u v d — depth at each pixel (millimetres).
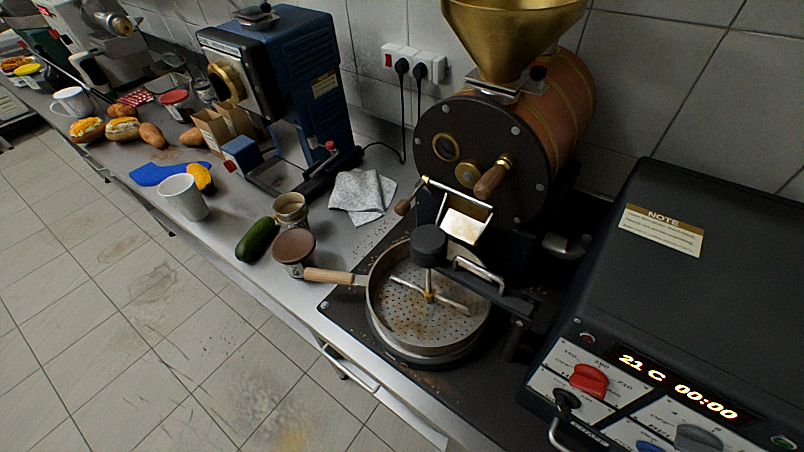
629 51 596
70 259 1892
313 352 1478
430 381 597
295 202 856
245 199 984
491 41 384
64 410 1362
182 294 1707
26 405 1381
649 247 389
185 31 1500
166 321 1609
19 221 2118
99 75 1381
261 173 1008
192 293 1708
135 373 1450
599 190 799
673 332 321
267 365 1449
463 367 611
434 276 699
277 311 1376
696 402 309
